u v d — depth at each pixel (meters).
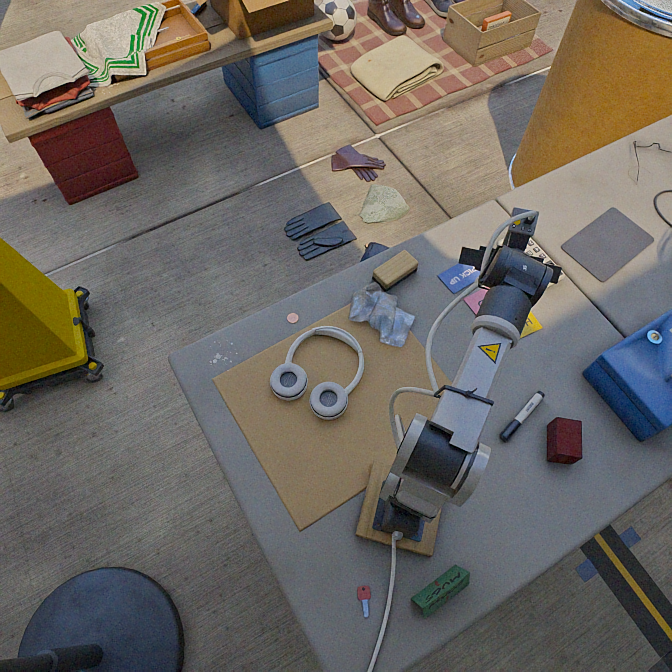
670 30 1.454
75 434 1.793
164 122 2.526
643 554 1.626
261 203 2.286
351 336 1.114
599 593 1.573
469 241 1.270
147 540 1.635
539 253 1.231
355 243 2.189
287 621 1.534
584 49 1.686
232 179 2.351
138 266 2.125
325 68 2.713
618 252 1.255
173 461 1.754
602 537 1.640
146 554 1.616
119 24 2.088
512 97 2.639
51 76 1.886
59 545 1.623
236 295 2.064
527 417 1.061
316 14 2.234
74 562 1.601
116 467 1.742
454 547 0.944
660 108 1.674
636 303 1.192
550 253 1.260
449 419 0.570
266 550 0.939
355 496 0.985
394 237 2.205
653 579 1.591
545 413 1.065
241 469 1.007
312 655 1.493
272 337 1.141
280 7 2.119
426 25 2.914
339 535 0.952
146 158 2.411
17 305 1.506
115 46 2.050
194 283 2.088
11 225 2.222
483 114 2.574
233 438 1.035
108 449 1.770
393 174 2.375
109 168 2.231
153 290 2.071
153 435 1.795
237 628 1.523
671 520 1.675
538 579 1.592
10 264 1.520
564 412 1.067
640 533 1.656
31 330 1.604
